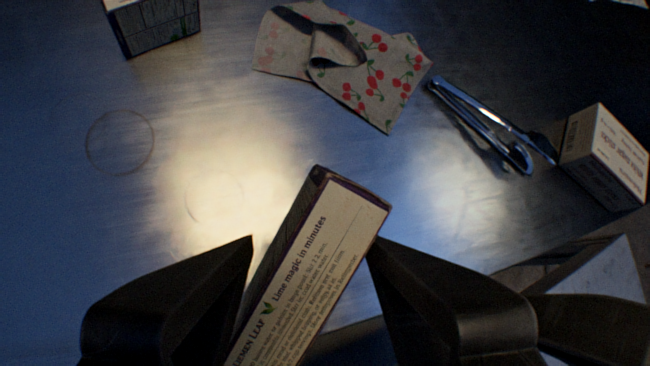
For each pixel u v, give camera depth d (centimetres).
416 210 36.8
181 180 31.4
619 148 40.9
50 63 30.6
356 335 95.4
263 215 32.6
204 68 34.6
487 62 45.1
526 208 40.8
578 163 41.4
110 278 27.8
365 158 36.7
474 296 7.5
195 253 30.2
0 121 28.1
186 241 30.3
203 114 33.4
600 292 46.9
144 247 29.2
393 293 11.7
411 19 43.4
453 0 46.6
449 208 37.9
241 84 35.2
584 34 54.5
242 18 37.1
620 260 49.7
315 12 36.9
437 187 38.1
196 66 34.4
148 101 32.3
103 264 28.0
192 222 30.8
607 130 41.0
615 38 57.9
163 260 29.4
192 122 33.0
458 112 41.1
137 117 31.7
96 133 30.4
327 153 35.7
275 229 32.6
